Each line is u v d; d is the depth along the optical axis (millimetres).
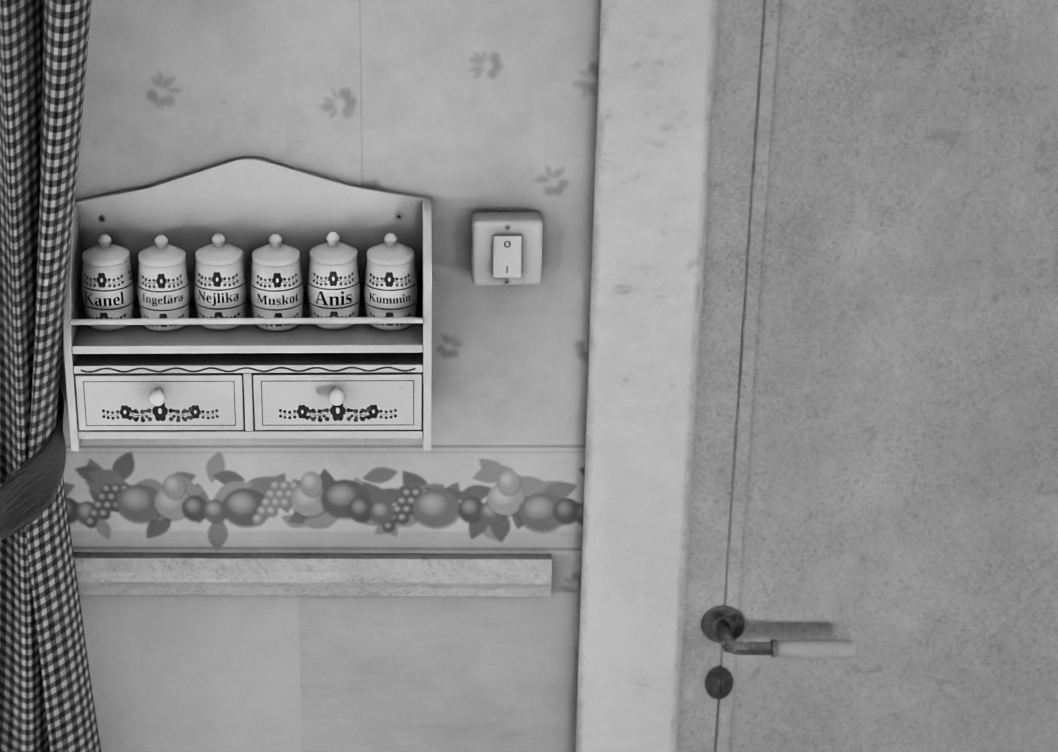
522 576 2288
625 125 2076
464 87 2093
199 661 2382
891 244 2300
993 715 2530
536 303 2180
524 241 2122
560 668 2355
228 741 2422
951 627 2485
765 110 2243
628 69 2053
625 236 2122
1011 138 2244
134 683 2399
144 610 2359
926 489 2415
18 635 2255
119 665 2390
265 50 2091
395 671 2370
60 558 2240
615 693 2339
